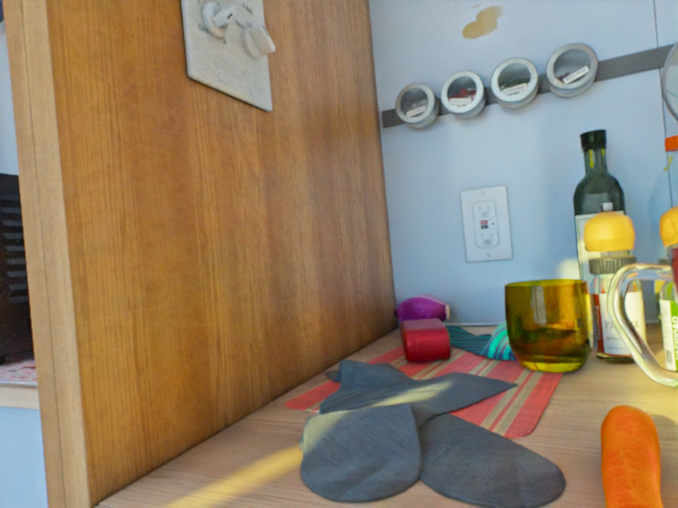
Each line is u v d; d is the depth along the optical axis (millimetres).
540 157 686
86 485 267
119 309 295
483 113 719
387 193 791
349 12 704
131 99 318
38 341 282
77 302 270
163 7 352
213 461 312
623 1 635
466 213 730
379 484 256
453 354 551
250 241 428
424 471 267
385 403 374
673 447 275
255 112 453
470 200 726
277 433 352
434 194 756
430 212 760
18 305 756
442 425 330
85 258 277
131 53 321
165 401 323
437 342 508
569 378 424
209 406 361
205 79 380
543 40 679
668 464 256
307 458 293
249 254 425
